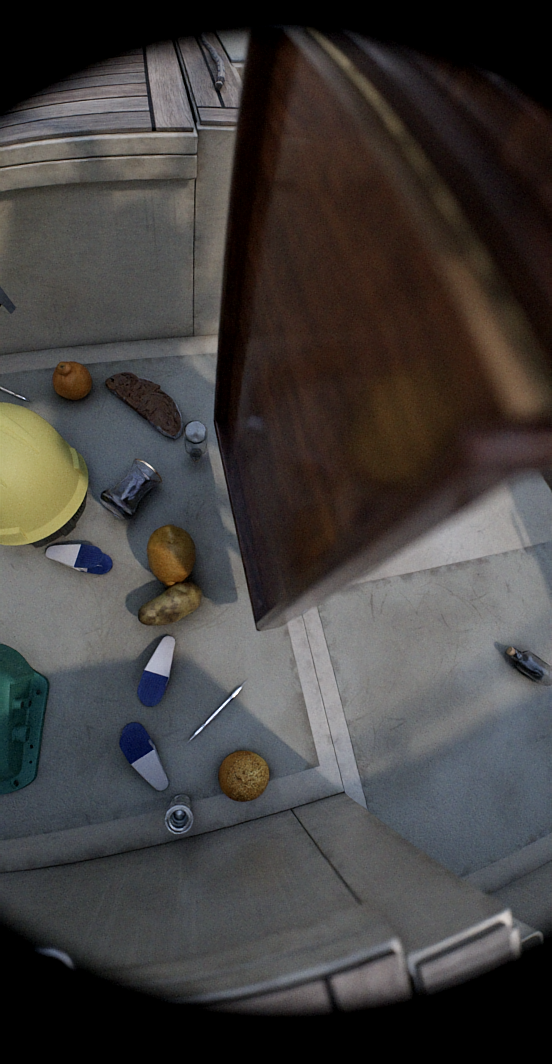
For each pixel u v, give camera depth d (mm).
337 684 710
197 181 590
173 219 640
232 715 664
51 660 642
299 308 301
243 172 341
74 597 680
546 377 138
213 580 730
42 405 781
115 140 490
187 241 684
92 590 689
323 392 284
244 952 276
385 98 188
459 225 161
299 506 379
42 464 607
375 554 235
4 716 532
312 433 317
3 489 577
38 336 788
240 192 359
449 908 300
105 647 664
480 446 127
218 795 623
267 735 664
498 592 822
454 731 717
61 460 642
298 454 358
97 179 533
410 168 174
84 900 430
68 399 794
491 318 147
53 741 604
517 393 137
